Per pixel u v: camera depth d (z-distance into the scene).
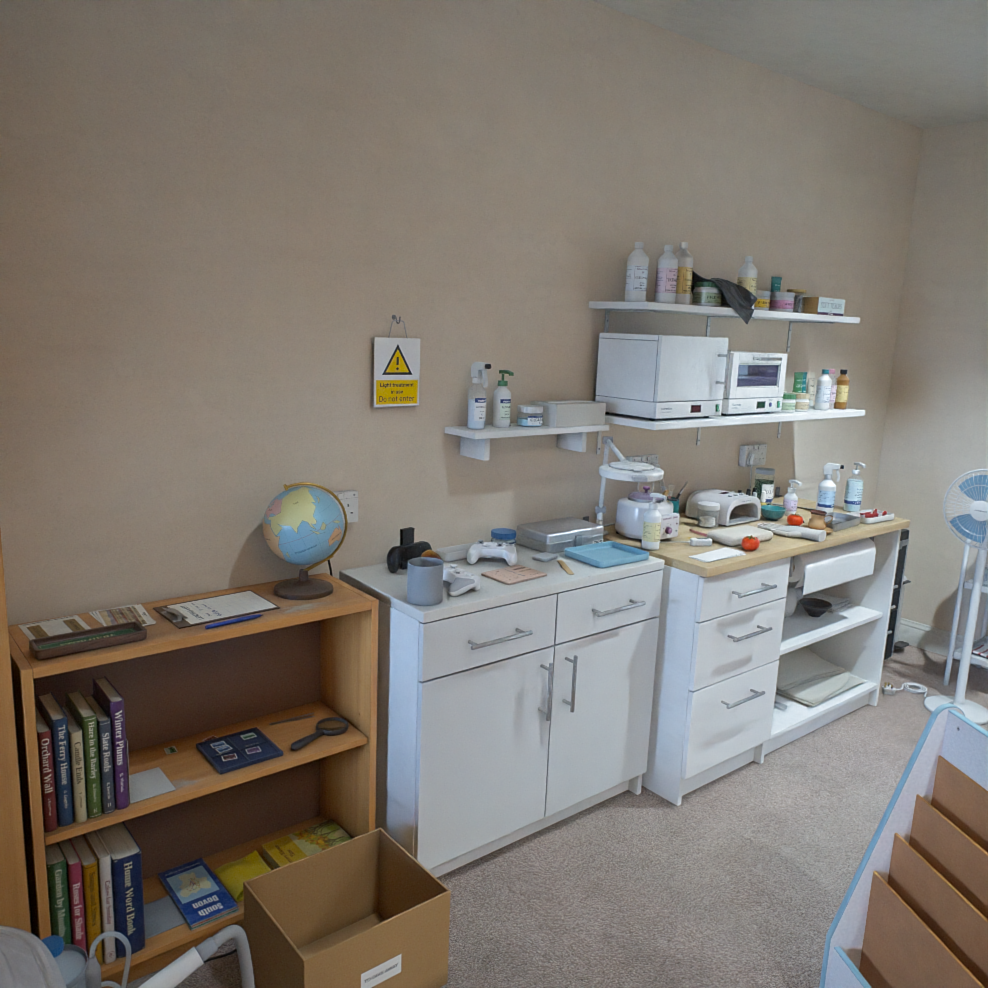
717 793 2.796
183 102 1.911
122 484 1.974
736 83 3.091
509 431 2.473
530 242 2.615
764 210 3.330
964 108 3.613
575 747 2.499
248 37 1.976
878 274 3.965
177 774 1.976
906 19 2.645
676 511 3.121
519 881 2.311
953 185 3.909
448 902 1.899
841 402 3.440
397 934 1.818
